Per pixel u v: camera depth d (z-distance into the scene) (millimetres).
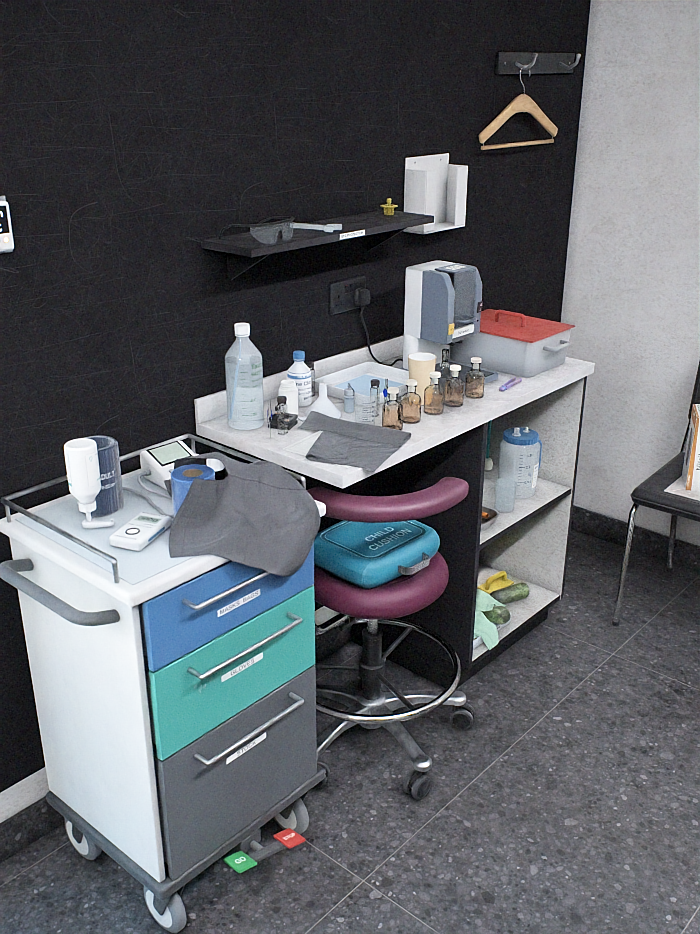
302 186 2352
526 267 3247
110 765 1885
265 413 2357
